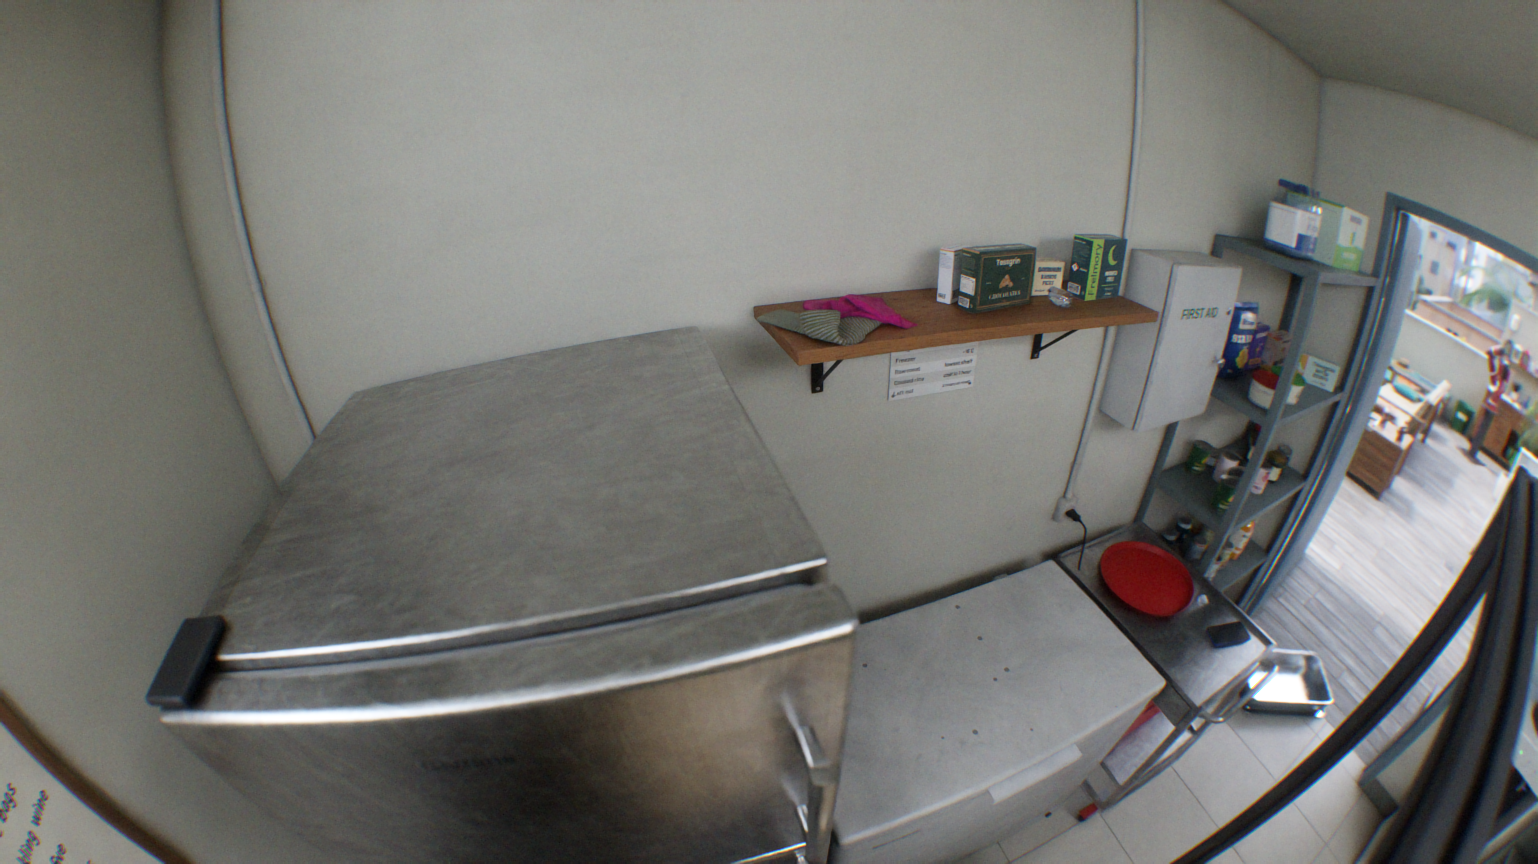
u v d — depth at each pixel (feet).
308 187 1.997
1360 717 1.220
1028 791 3.602
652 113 2.415
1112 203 3.414
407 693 0.954
